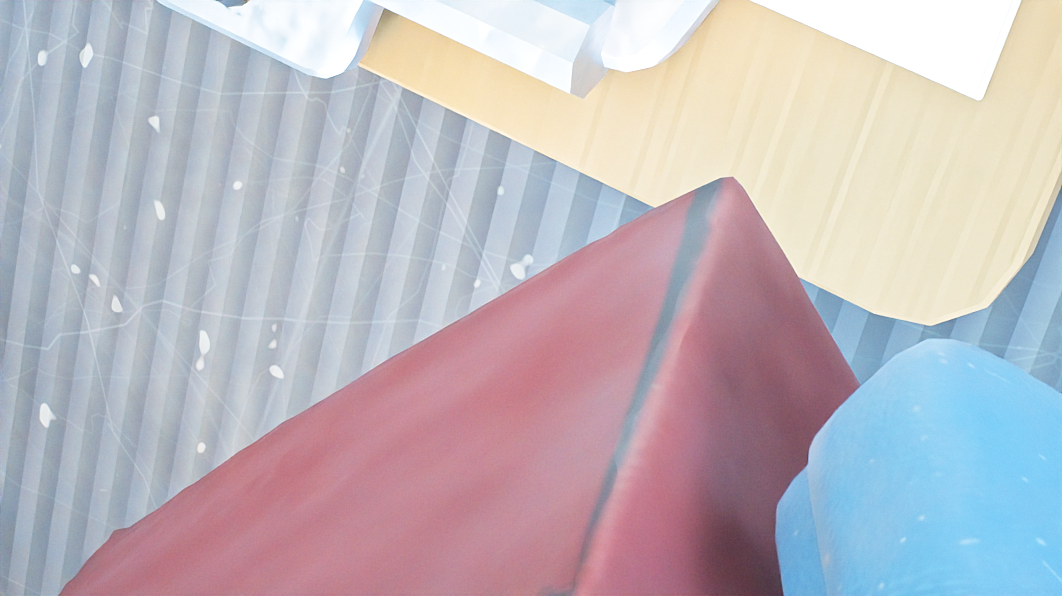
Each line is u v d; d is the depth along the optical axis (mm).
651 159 188
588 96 189
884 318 186
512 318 124
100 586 130
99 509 242
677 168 187
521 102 193
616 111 189
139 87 220
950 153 174
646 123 187
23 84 227
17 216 234
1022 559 81
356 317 215
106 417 236
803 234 183
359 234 212
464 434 109
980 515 82
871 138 177
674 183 188
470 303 208
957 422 87
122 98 221
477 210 204
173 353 229
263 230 217
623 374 102
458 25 182
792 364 117
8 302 238
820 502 89
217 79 214
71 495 243
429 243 208
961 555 80
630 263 119
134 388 233
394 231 209
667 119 186
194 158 219
